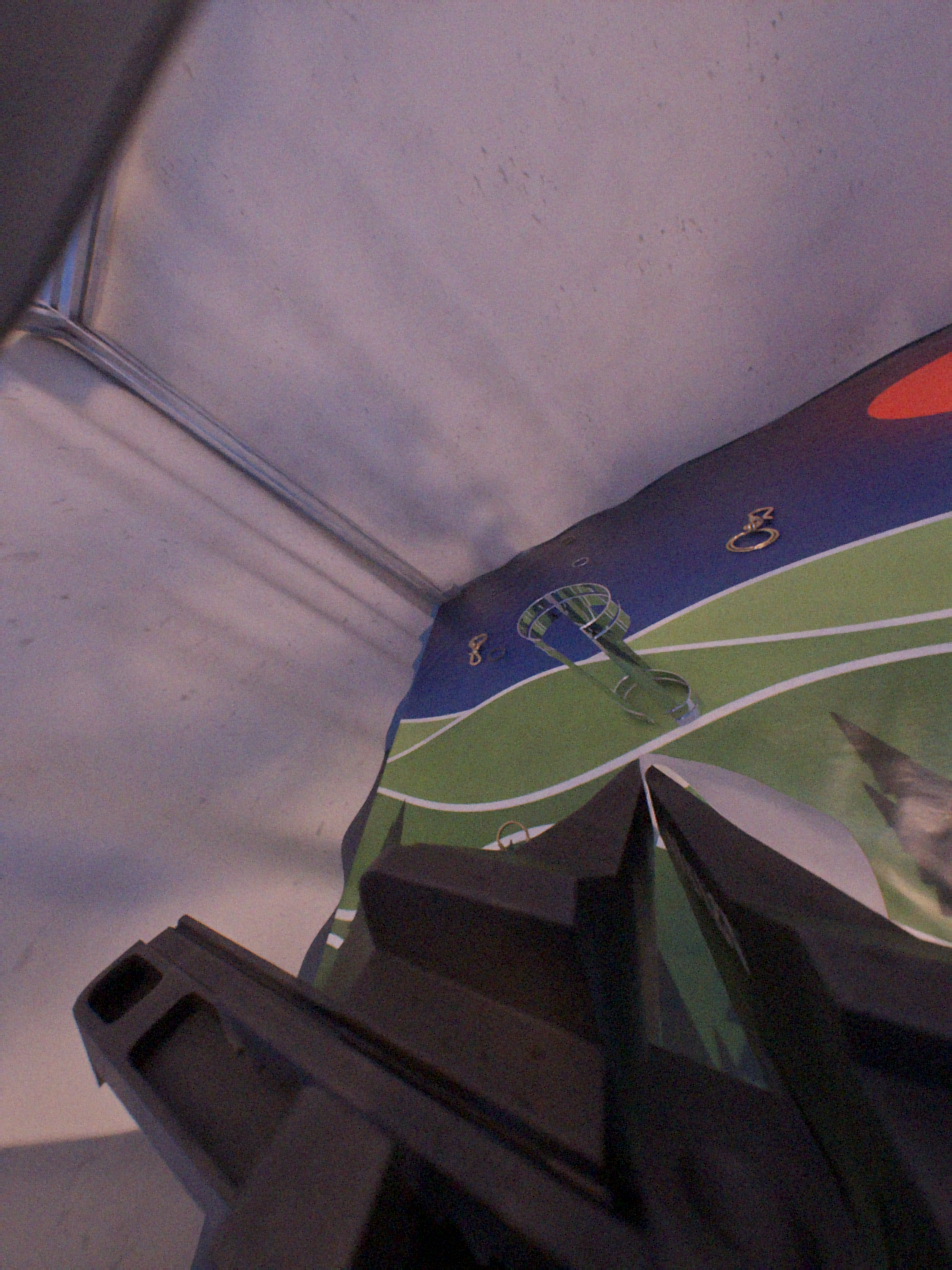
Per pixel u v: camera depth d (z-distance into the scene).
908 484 0.294
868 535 0.281
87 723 0.310
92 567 0.386
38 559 0.350
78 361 0.544
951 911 0.136
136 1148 0.212
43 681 0.304
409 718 0.532
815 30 0.315
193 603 0.450
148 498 0.489
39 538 0.367
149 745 0.332
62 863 0.244
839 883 0.101
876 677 0.207
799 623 0.262
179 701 0.360
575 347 0.510
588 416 0.565
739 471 0.478
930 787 0.163
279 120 0.387
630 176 0.381
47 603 0.329
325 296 0.494
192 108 0.390
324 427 0.635
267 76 0.365
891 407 0.382
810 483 0.371
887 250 0.403
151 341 0.574
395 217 0.424
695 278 0.429
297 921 0.318
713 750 0.232
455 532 0.764
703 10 0.311
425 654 0.693
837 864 0.107
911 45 0.311
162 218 0.463
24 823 0.239
